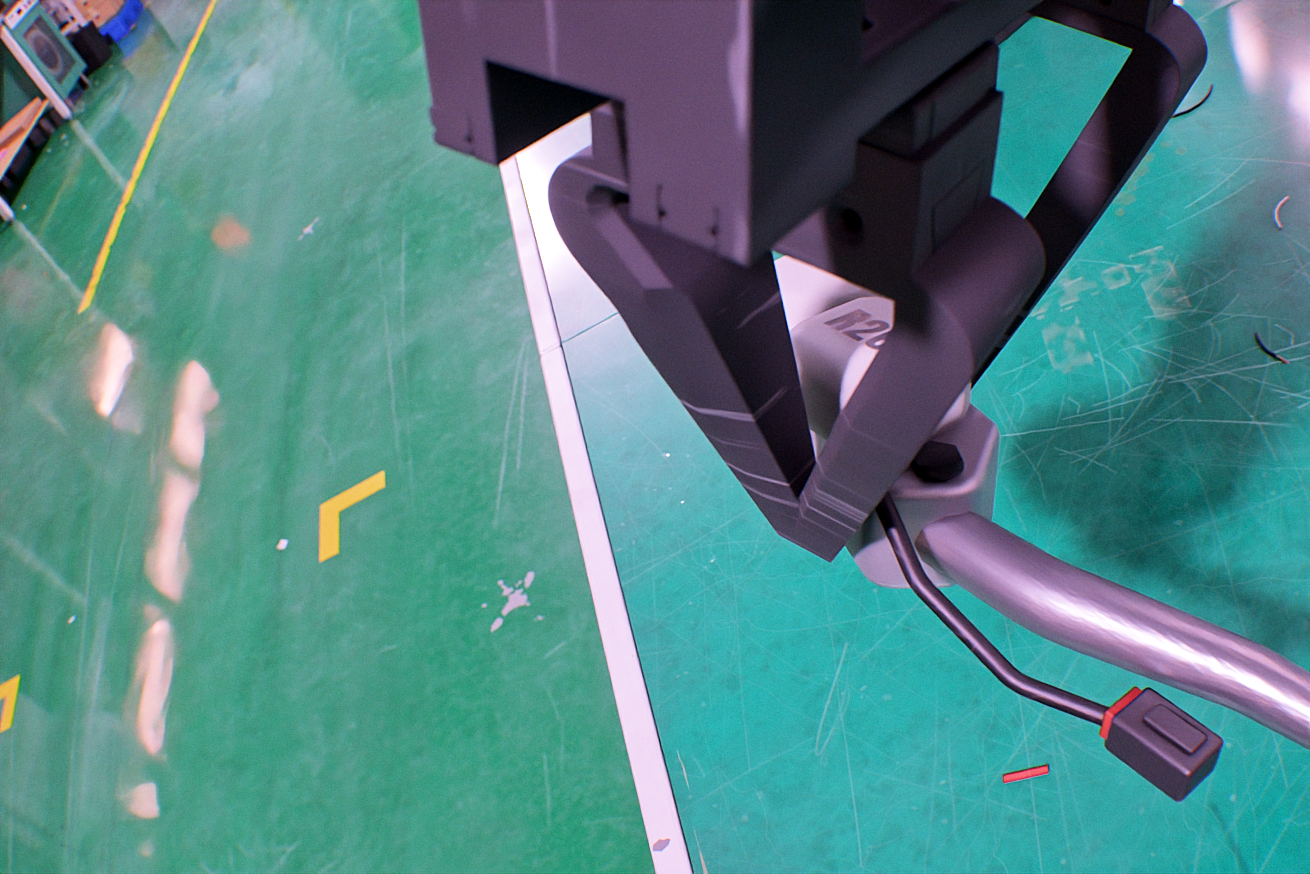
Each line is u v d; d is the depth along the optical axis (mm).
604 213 126
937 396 108
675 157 77
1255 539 297
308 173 3084
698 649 374
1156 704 133
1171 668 133
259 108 3791
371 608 1726
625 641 390
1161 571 308
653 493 432
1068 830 272
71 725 1905
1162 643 134
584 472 457
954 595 340
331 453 2065
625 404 474
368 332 2295
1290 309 340
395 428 2017
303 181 3061
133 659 1944
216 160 3633
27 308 3725
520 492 1743
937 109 92
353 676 1643
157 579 2079
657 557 410
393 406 2068
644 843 1238
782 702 344
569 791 1334
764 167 74
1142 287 381
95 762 1798
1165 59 145
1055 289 402
